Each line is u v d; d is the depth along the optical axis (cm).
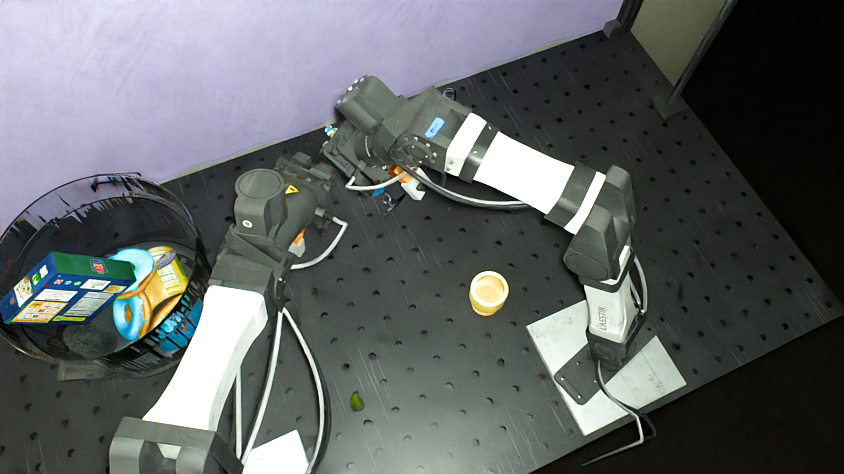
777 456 173.5
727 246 119.6
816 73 234.2
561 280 115.6
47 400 103.8
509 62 138.0
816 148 219.3
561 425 104.2
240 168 125.3
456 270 115.9
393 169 90.4
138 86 100.5
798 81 232.3
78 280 89.3
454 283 114.8
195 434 57.6
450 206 121.8
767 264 118.2
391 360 108.2
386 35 114.3
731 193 124.8
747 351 110.6
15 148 99.9
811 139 220.9
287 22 101.9
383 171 91.1
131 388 105.0
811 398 180.8
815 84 231.9
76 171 110.6
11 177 104.4
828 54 238.5
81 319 98.2
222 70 105.2
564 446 102.8
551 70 137.4
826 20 246.2
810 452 174.2
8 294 89.5
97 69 93.8
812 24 245.0
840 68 235.6
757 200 124.3
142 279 100.5
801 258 118.9
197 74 103.2
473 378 107.3
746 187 125.5
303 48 108.7
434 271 115.7
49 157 104.8
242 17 97.1
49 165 106.2
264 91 113.2
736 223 122.9
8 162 101.5
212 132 116.8
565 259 77.5
